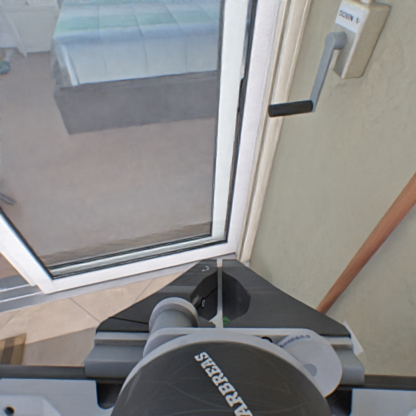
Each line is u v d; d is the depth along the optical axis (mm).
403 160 467
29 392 81
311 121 692
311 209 764
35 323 1235
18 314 1261
